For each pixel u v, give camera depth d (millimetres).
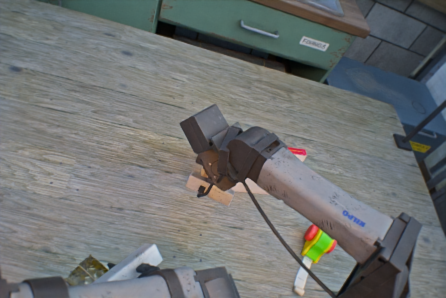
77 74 884
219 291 325
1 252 573
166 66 1019
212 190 612
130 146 799
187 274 302
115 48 993
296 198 449
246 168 493
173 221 718
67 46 935
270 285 702
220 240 726
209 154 544
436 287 835
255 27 1314
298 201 448
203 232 725
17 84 802
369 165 1042
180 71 1026
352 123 1149
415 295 800
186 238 704
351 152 1052
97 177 724
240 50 1733
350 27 1299
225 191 610
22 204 638
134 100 893
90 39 982
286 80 1180
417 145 1937
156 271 290
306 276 736
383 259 379
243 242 741
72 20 1008
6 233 596
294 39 1354
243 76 1114
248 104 1035
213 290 323
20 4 980
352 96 1254
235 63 1144
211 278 323
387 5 1873
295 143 995
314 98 1168
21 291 183
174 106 927
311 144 1015
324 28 1315
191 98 969
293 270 740
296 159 475
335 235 430
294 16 1277
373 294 406
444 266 888
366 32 1315
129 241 663
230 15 1275
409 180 1062
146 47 1042
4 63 827
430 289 825
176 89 971
